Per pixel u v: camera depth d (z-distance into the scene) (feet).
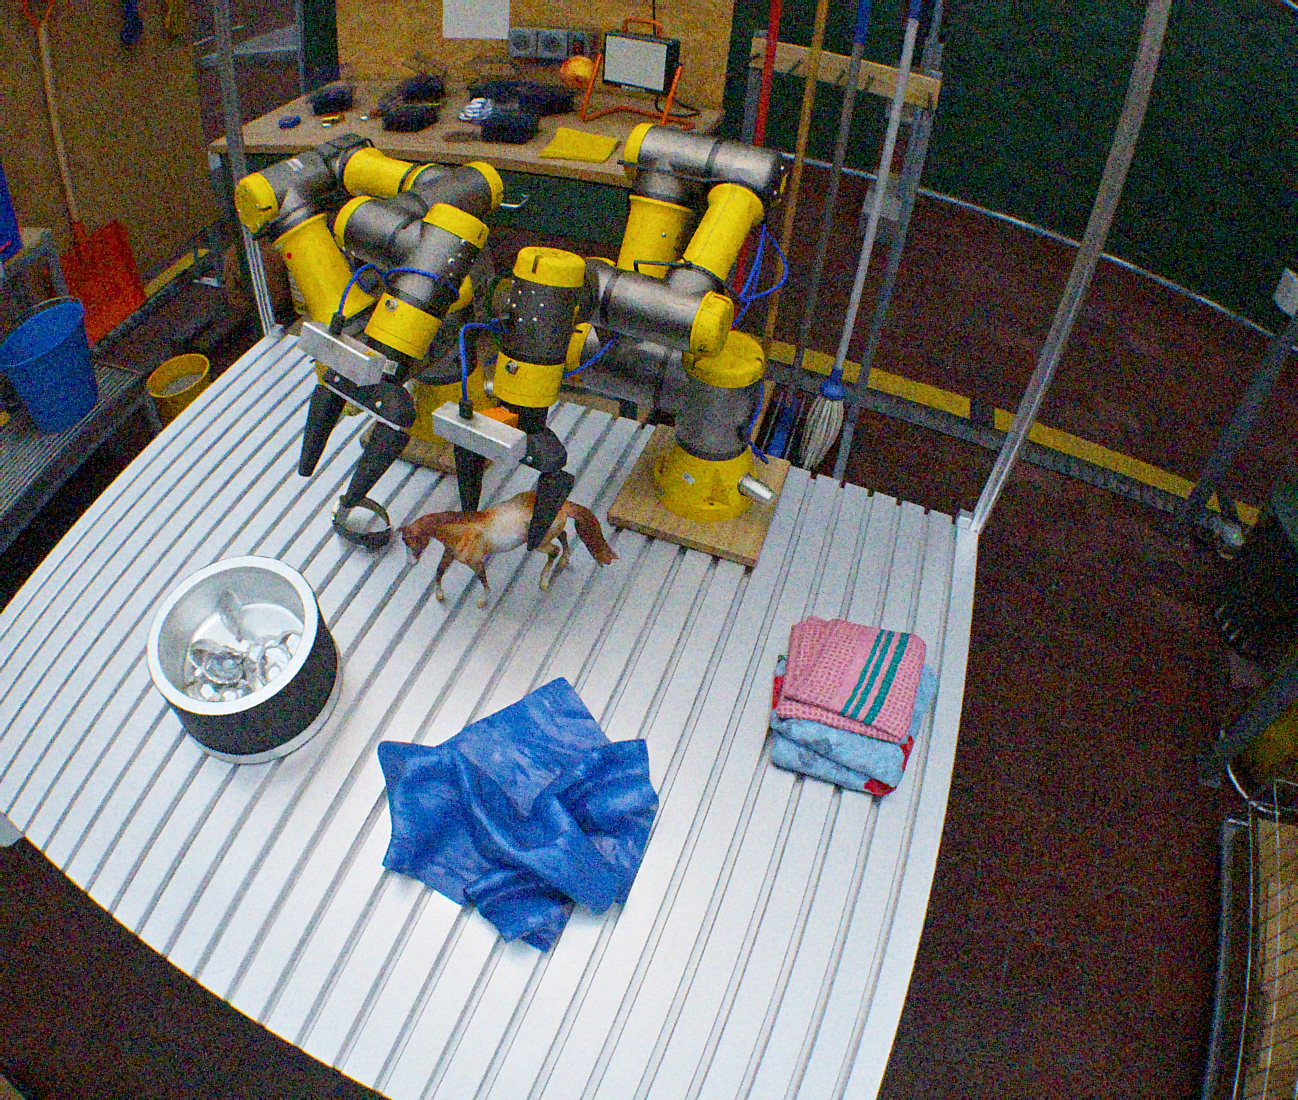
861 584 3.068
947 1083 3.639
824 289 9.609
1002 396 8.375
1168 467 7.848
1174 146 8.518
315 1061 3.522
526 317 2.227
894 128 4.948
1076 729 5.437
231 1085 3.284
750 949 2.104
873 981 2.048
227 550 2.955
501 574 2.983
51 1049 3.037
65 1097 2.829
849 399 7.950
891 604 3.009
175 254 9.830
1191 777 5.104
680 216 2.751
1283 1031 2.998
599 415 3.656
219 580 2.523
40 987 3.322
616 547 3.115
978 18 8.506
